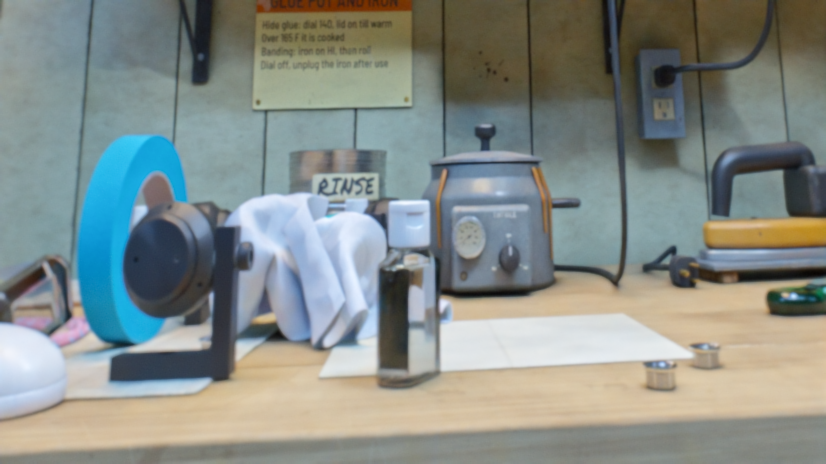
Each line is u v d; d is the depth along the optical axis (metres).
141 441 0.322
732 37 1.129
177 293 0.413
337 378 0.423
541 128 1.086
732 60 1.123
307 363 0.464
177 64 1.072
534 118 1.088
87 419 0.356
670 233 1.069
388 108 1.077
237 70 1.073
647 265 0.891
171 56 1.072
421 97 1.083
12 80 1.051
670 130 1.049
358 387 0.402
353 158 0.887
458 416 0.344
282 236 0.585
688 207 1.077
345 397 0.382
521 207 0.744
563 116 1.091
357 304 0.503
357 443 0.326
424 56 1.094
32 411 0.366
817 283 0.607
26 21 1.068
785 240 0.809
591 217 1.066
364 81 1.077
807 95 1.121
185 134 1.052
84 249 0.489
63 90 1.053
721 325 0.551
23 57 1.058
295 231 0.543
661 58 1.068
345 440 0.326
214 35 1.081
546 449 0.330
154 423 0.346
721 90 1.113
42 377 0.373
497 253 0.733
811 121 1.113
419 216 0.421
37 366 0.373
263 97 1.064
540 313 0.629
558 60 1.106
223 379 0.428
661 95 1.058
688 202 1.079
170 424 0.344
